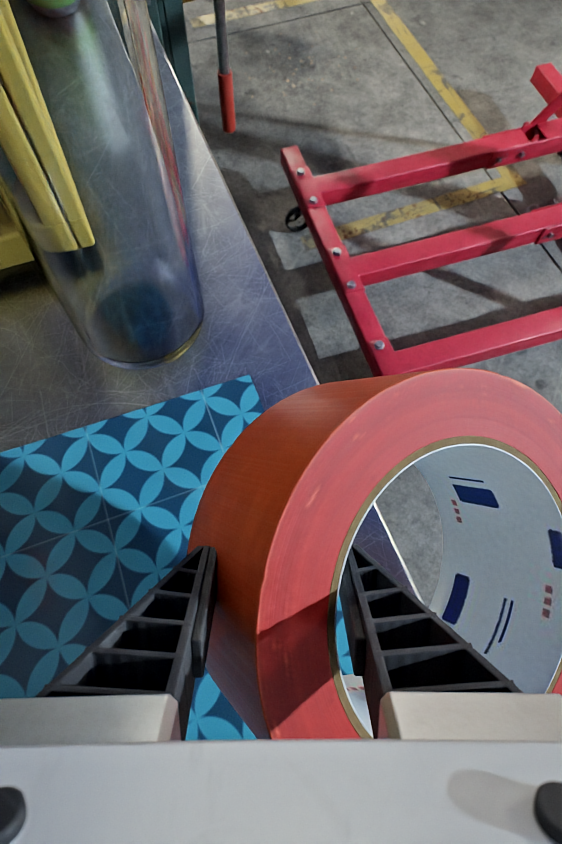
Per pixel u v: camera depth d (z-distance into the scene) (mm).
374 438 119
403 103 1708
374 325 1195
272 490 117
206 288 319
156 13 958
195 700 224
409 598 111
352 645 107
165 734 78
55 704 82
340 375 1289
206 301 315
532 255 1449
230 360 298
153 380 292
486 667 92
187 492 262
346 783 59
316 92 1729
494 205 1526
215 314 311
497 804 57
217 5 990
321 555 113
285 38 1843
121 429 277
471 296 1391
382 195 1542
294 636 110
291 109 1695
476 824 55
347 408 120
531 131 1489
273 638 108
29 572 246
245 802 57
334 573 114
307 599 111
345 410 120
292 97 1718
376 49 1820
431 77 1759
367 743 64
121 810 57
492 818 56
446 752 63
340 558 115
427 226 1493
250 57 1800
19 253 304
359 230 1486
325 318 1360
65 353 299
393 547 254
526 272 1424
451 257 1303
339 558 115
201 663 104
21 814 55
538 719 79
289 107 1699
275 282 1409
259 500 120
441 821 56
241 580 115
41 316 310
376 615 114
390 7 1917
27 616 238
